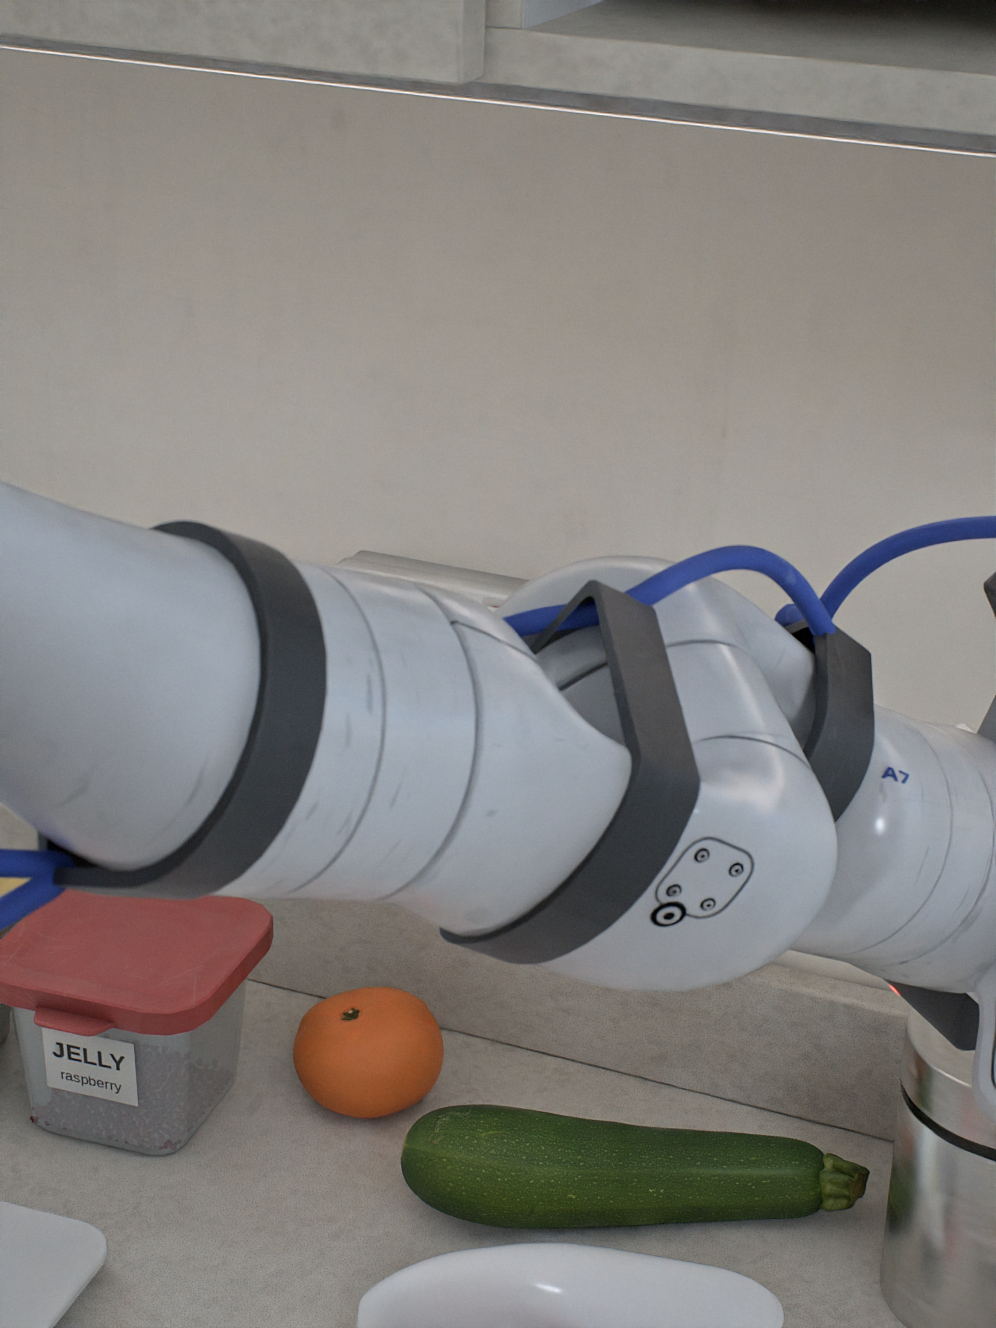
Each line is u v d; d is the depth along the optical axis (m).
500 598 1.112
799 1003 1.130
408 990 1.215
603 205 1.051
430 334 1.105
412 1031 1.130
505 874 0.519
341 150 1.090
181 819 0.459
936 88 0.667
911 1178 0.995
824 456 1.053
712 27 0.722
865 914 0.627
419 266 1.095
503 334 1.091
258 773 0.458
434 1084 1.143
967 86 0.664
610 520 1.104
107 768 0.449
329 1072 1.121
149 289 1.154
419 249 1.092
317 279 1.118
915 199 0.999
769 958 0.571
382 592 0.500
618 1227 1.072
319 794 0.471
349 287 1.113
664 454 1.082
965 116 0.667
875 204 1.006
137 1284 1.026
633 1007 1.166
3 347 1.198
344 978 1.228
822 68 0.677
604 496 1.101
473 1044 1.204
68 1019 1.064
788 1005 1.133
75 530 0.441
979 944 0.674
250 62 0.722
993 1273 0.978
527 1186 1.040
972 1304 0.987
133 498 1.200
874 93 0.674
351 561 1.143
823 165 1.008
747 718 0.562
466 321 1.096
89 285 1.166
